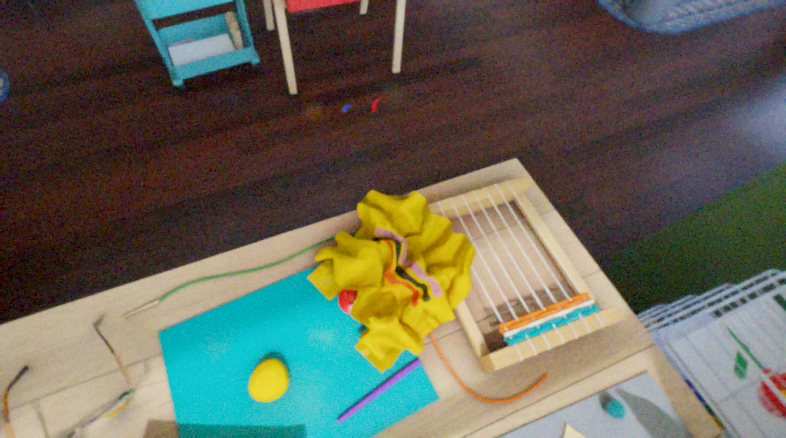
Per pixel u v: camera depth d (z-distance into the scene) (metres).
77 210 1.498
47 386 0.525
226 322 0.572
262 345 0.557
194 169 1.613
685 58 2.078
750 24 2.255
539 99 1.884
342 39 2.084
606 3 2.318
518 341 0.520
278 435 0.500
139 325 0.570
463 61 2.016
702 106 1.889
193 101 1.816
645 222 1.538
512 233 0.666
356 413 0.515
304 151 1.678
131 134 1.702
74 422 0.504
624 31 2.188
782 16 2.306
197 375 0.534
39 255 1.398
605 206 1.572
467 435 0.509
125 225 1.470
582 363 0.559
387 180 1.610
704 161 1.709
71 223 1.468
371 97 1.861
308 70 1.948
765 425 0.660
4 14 2.118
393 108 1.827
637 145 1.747
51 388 0.524
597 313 0.547
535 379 0.546
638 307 1.319
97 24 2.094
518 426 0.515
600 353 0.567
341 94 1.866
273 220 1.498
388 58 2.013
